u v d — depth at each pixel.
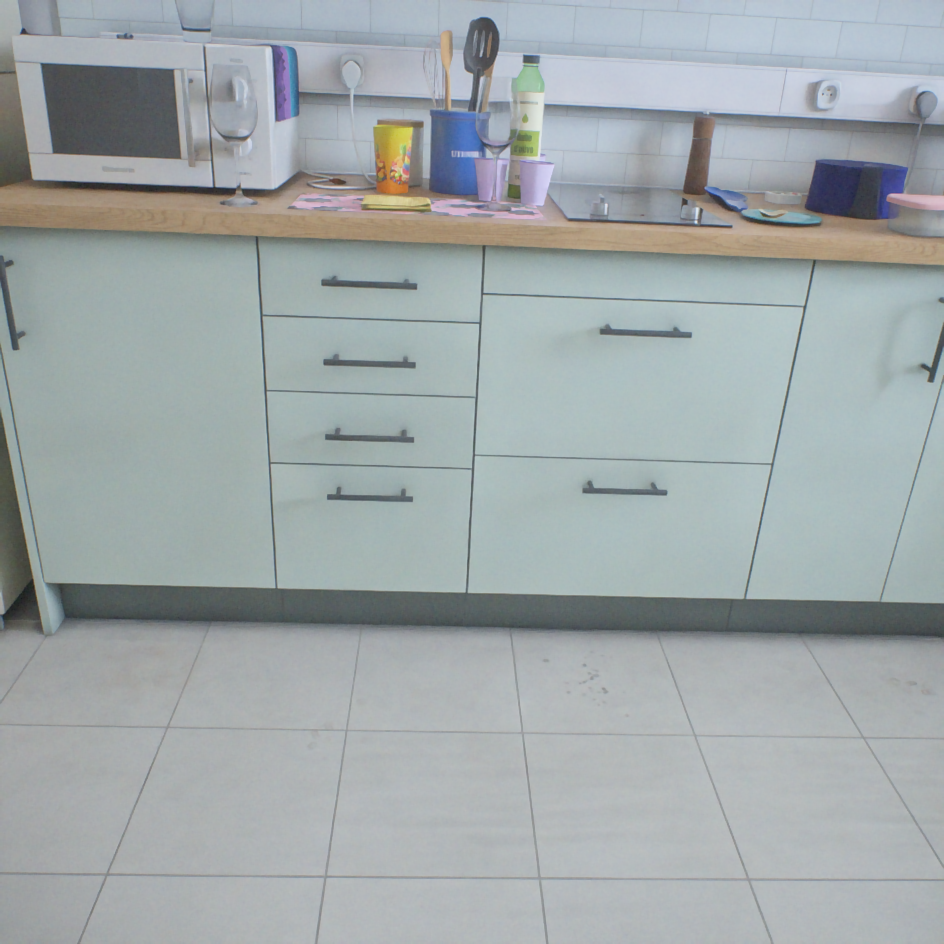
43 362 1.634
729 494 1.796
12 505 1.909
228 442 1.713
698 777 1.597
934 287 1.627
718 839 1.468
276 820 1.461
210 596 1.936
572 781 1.574
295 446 1.721
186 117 1.574
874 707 1.800
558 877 1.385
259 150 1.643
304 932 1.276
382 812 1.488
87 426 1.690
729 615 2.001
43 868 1.353
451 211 1.619
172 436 1.704
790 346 1.666
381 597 1.951
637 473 1.769
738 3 1.944
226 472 1.740
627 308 1.625
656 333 1.602
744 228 1.608
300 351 1.641
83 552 1.806
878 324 1.653
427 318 1.622
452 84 1.950
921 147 2.085
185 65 1.578
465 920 1.307
